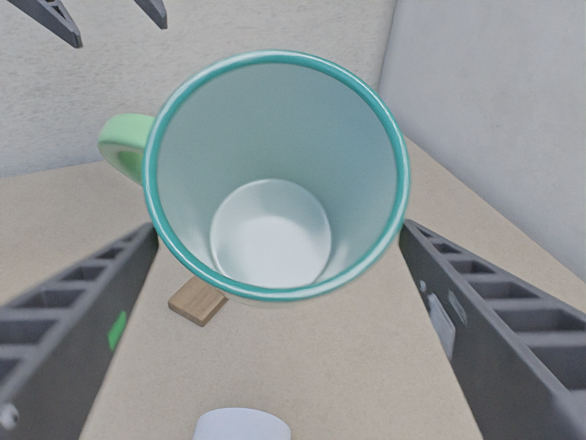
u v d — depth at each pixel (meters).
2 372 0.085
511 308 0.101
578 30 0.692
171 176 0.169
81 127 0.885
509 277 0.116
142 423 0.507
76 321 0.097
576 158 0.742
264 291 0.141
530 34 0.762
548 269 0.746
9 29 0.736
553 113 0.759
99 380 0.109
